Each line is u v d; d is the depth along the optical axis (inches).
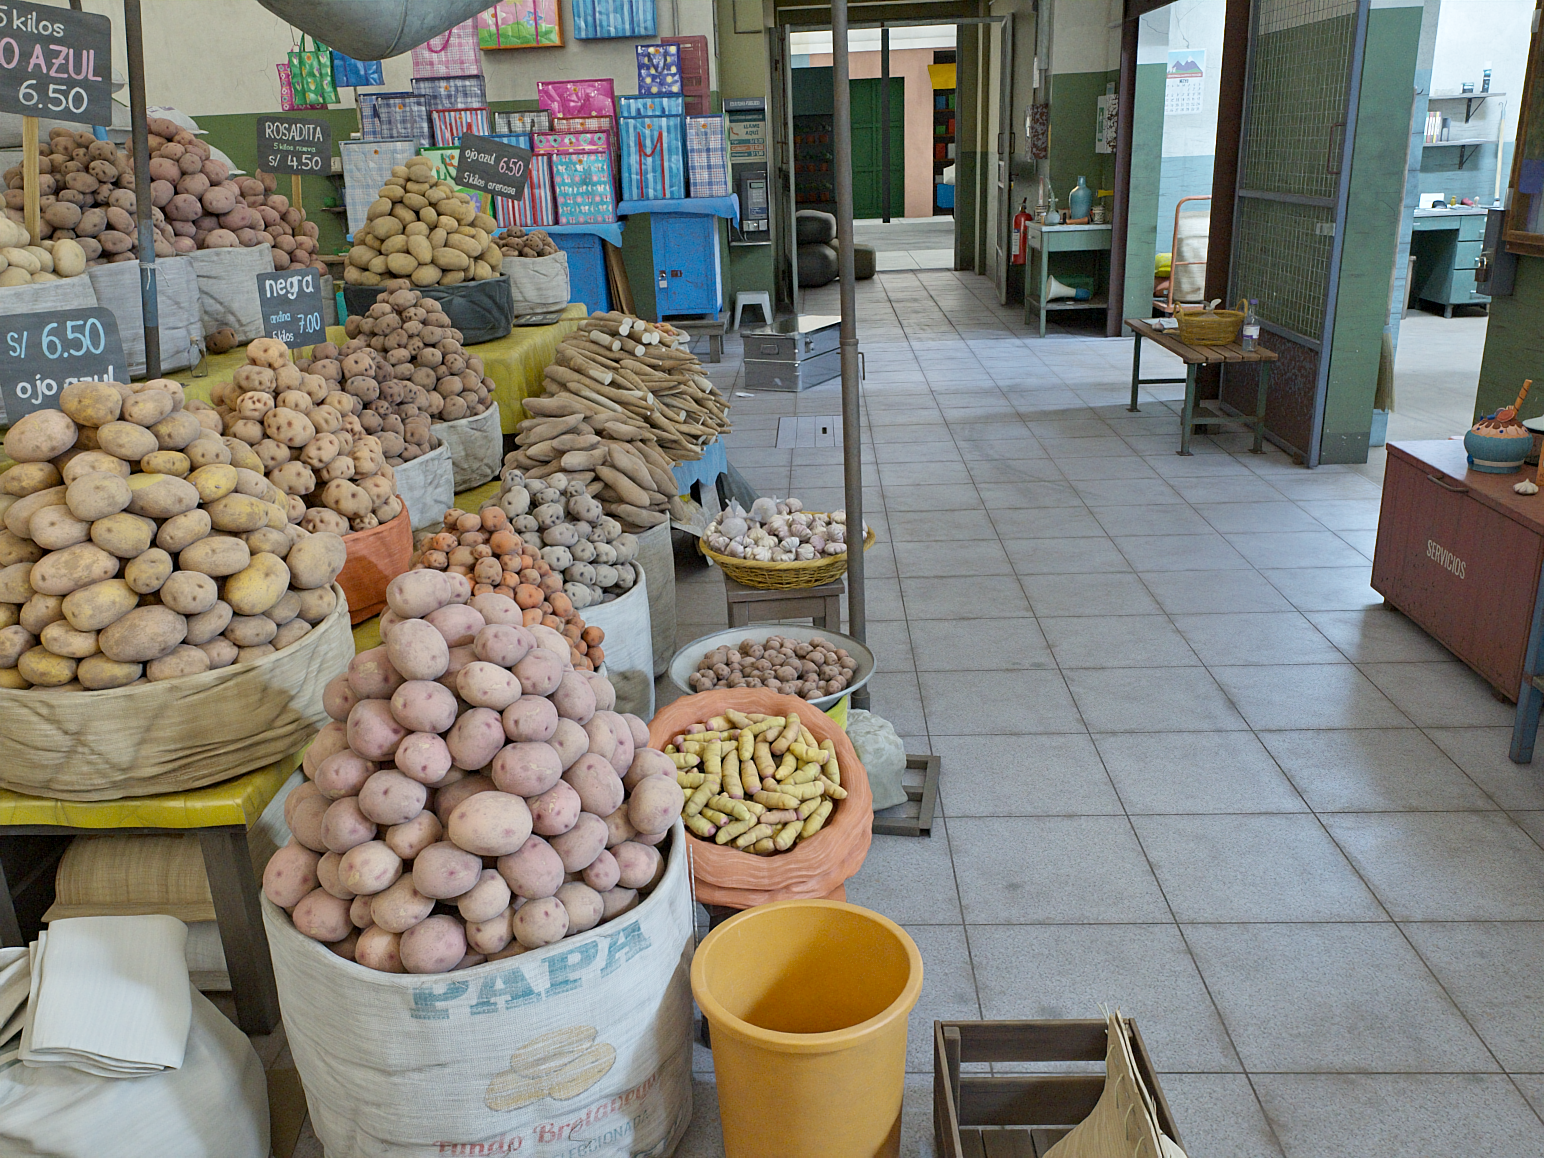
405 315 140.77
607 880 63.49
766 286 408.22
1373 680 130.69
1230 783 111.66
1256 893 95.61
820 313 426.99
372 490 104.18
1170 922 92.61
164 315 122.53
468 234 169.81
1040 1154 71.72
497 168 176.09
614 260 332.47
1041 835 104.81
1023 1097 72.40
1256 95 238.84
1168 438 235.28
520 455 129.18
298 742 81.47
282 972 65.01
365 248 167.90
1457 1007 82.46
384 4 94.21
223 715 76.58
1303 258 217.63
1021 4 411.42
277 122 166.40
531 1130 63.45
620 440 136.90
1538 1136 71.83
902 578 167.29
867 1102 64.14
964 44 510.66
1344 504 190.37
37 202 104.59
